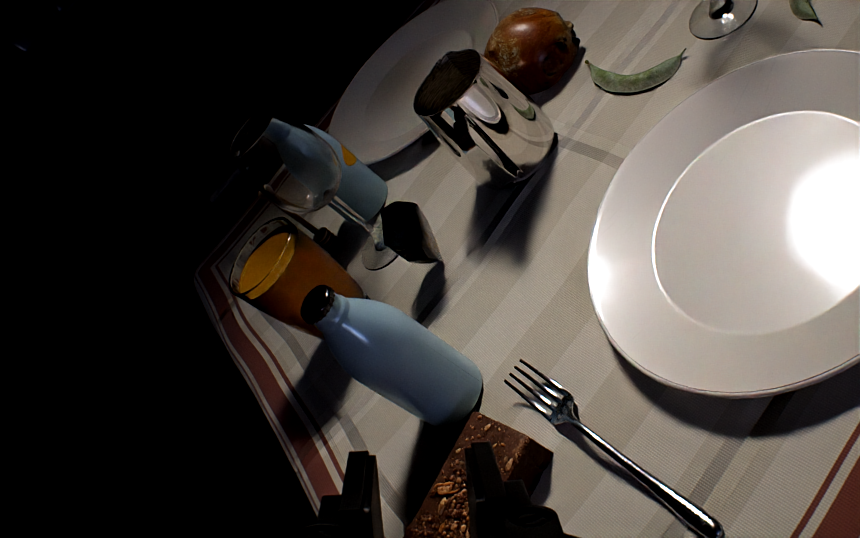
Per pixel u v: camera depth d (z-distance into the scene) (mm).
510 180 656
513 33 753
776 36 611
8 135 1475
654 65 687
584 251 597
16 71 1444
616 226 567
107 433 1585
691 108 592
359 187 799
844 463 372
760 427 420
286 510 1746
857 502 354
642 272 534
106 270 2643
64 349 1801
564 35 751
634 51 718
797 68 549
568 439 496
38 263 2195
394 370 514
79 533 1177
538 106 700
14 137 1482
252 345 805
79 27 1480
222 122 1752
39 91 1480
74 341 1894
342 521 160
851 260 441
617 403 491
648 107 656
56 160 1585
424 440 573
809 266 457
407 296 699
